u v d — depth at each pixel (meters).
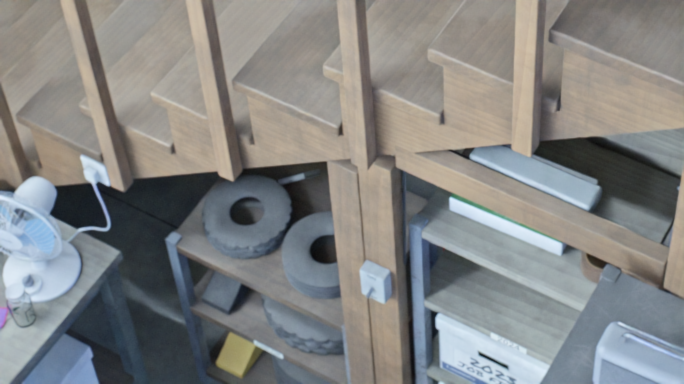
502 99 3.252
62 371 4.693
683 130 3.869
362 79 3.367
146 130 4.121
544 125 3.240
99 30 4.627
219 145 3.856
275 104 3.684
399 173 3.714
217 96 3.704
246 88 3.700
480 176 3.510
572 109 3.158
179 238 4.624
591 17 3.031
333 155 3.732
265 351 5.190
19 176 4.567
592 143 4.058
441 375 4.342
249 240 4.547
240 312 4.851
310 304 4.490
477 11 3.315
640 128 3.091
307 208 4.715
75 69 4.525
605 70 3.026
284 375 4.955
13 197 4.289
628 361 3.043
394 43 3.522
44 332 4.352
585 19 3.028
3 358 4.296
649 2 3.060
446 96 3.343
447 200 3.932
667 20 3.028
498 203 3.518
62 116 4.408
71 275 4.456
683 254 3.204
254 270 4.565
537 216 3.476
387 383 4.406
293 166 4.819
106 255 4.524
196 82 3.968
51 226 4.197
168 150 4.099
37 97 4.454
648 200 3.938
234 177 3.941
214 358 5.171
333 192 3.848
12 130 4.442
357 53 3.300
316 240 4.622
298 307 4.490
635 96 3.033
